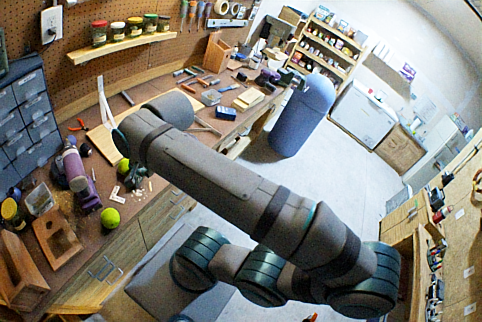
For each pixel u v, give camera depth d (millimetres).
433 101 2776
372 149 3620
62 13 397
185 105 336
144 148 252
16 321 302
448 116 2671
